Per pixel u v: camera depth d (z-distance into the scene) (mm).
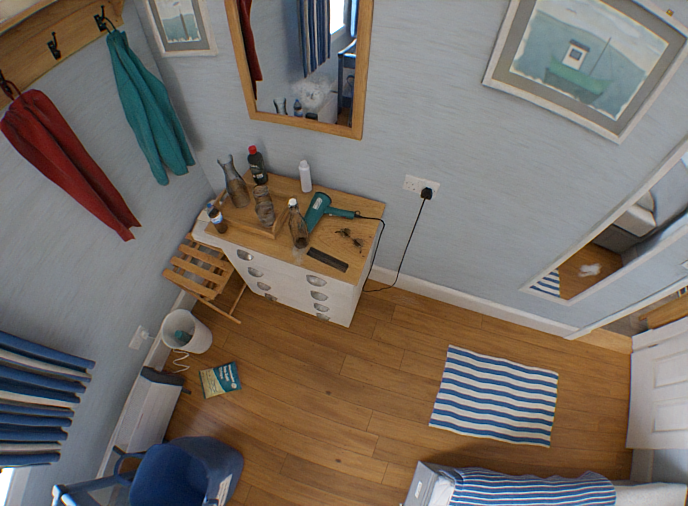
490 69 617
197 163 1464
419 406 1551
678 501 614
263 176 1235
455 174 1003
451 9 535
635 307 1160
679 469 805
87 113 710
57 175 630
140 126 904
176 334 1477
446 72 692
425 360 1703
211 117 1135
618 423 1395
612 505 688
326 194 1157
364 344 1746
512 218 1074
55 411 647
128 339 1236
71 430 833
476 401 1560
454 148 908
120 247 1081
